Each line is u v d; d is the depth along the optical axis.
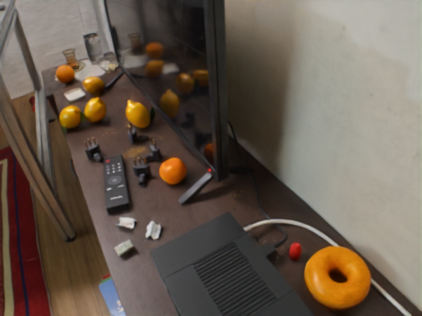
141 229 0.592
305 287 0.486
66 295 0.946
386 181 0.432
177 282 0.459
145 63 0.781
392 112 0.385
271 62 0.570
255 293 0.440
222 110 0.511
